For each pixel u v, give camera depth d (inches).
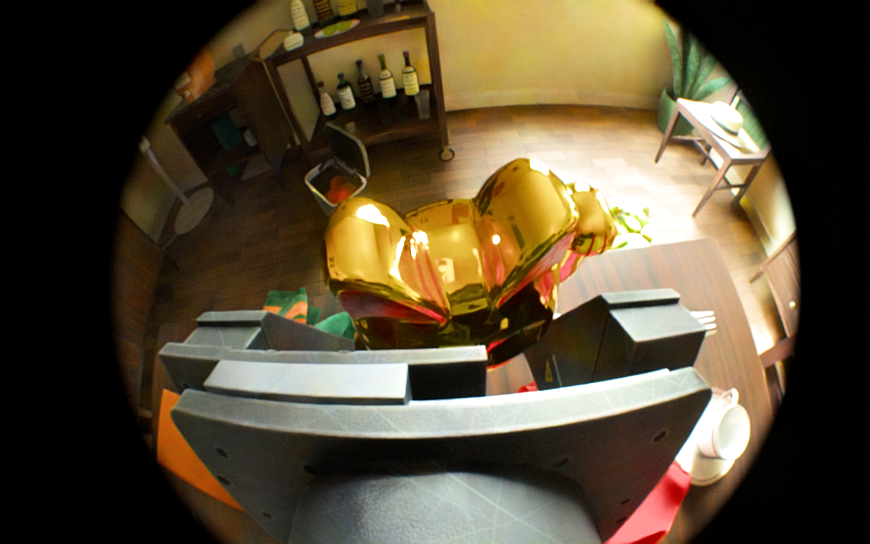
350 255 2.52
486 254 3.12
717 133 37.29
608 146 60.81
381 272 2.54
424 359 2.15
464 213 3.42
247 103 42.93
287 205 58.84
